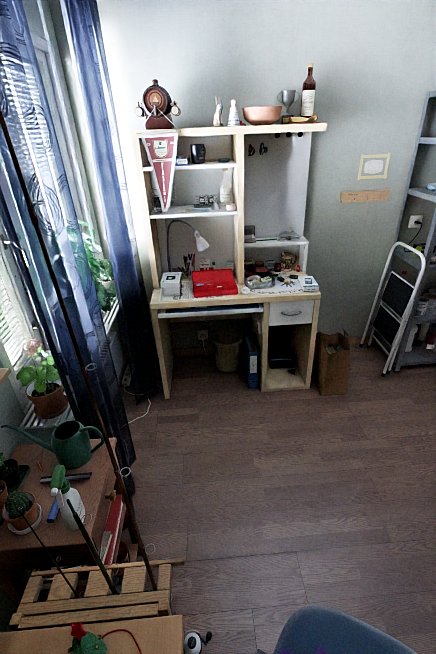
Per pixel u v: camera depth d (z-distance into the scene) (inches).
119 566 33.45
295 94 79.49
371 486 70.76
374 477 72.52
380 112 82.52
